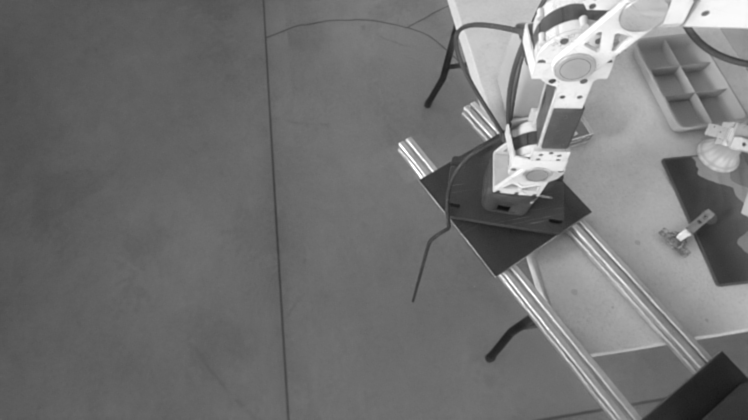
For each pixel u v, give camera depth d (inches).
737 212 34.65
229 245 64.93
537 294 30.83
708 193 35.35
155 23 83.69
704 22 17.32
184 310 60.95
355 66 79.15
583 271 32.78
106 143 72.39
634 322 31.21
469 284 62.45
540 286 33.02
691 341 29.48
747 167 36.36
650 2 16.63
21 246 64.88
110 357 58.34
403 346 58.93
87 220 66.63
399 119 74.31
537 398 56.22
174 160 71.01
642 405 55.84
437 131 73.28
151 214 67.03
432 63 79.43
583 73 20.08
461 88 77.05
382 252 64.46
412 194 68.41
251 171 70.14
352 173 69.97
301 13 84.69
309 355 58.45
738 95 39.64
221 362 58.09
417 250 64.58
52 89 77.12
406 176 69.74
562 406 55.81
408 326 60.03
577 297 31.97
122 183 69.27
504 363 58.01
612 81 40.29
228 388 56.74
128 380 57.15
